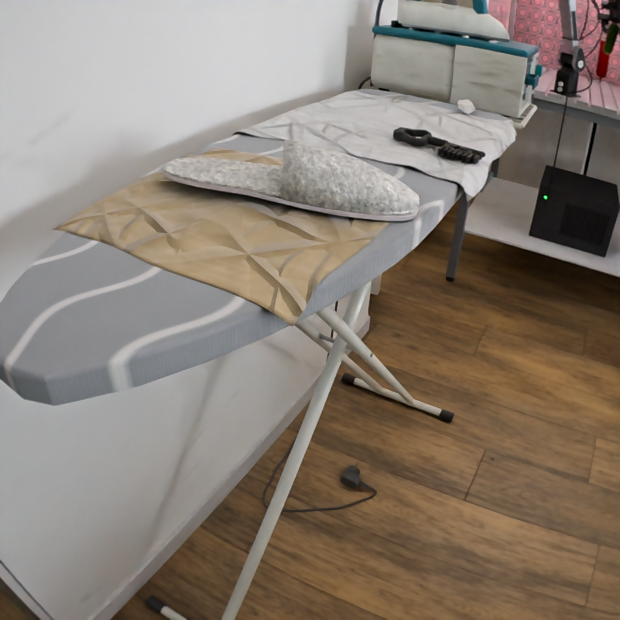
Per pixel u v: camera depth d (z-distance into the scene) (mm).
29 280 405
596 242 1905
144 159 709
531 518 1159
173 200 552
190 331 362
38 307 373
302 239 486
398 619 935
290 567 1052
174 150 759
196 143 798
